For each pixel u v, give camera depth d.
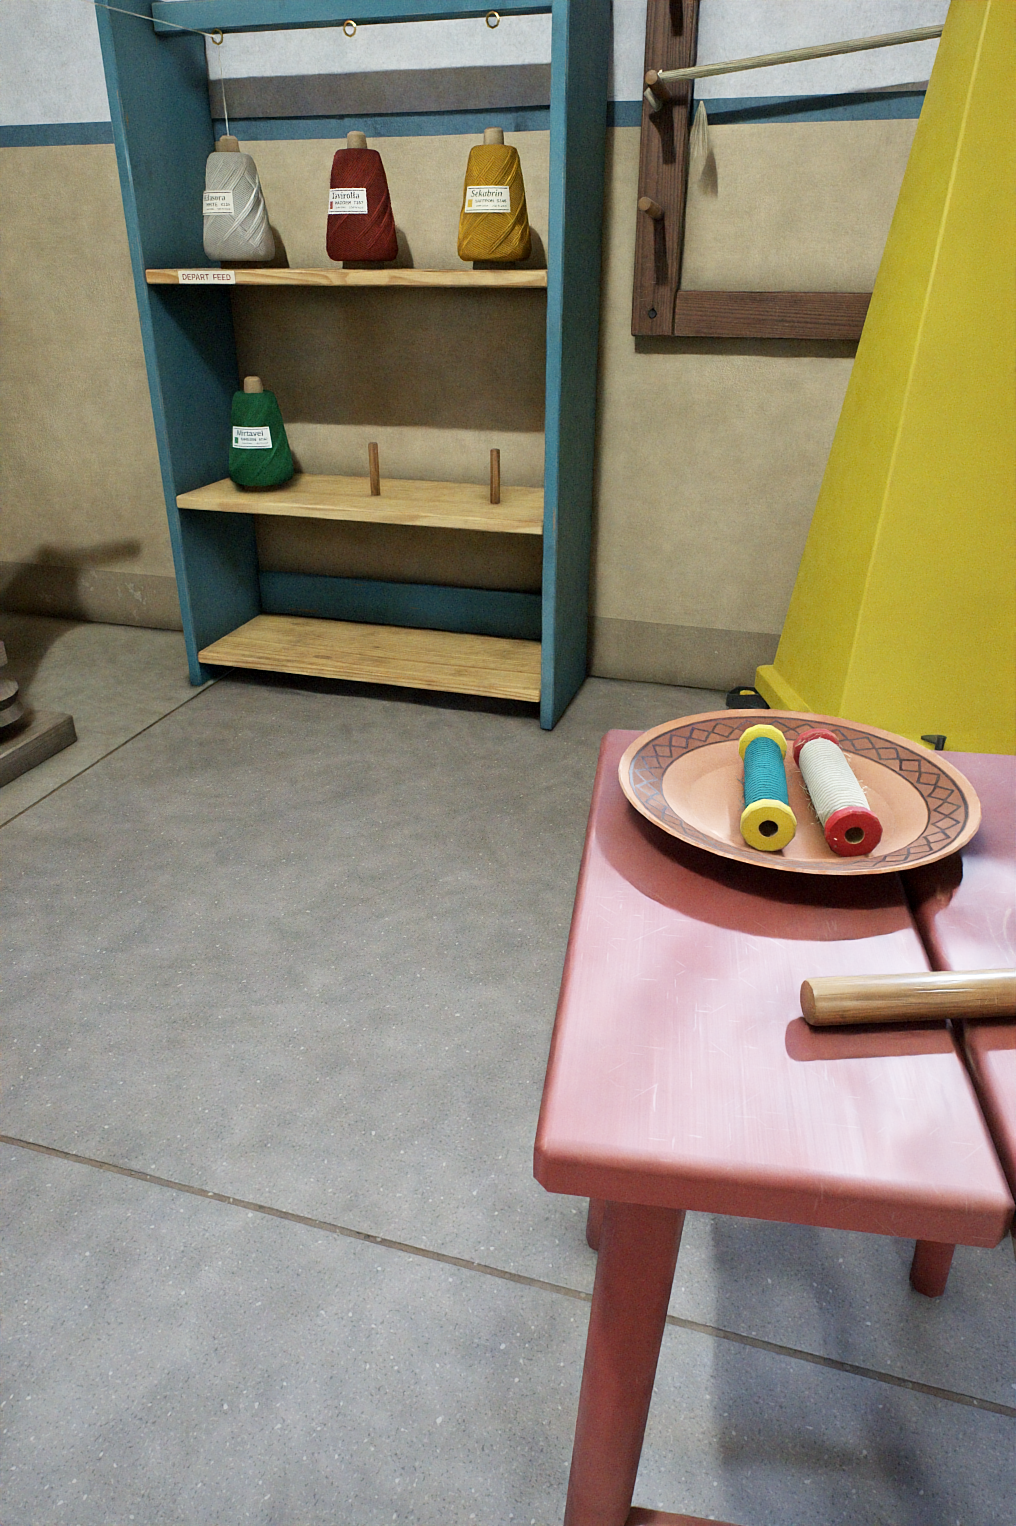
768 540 1.797
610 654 1.971
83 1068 1.033
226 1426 0.718
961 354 1.229
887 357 1.291
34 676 1.994
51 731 1.665
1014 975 0.411
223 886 1.332
